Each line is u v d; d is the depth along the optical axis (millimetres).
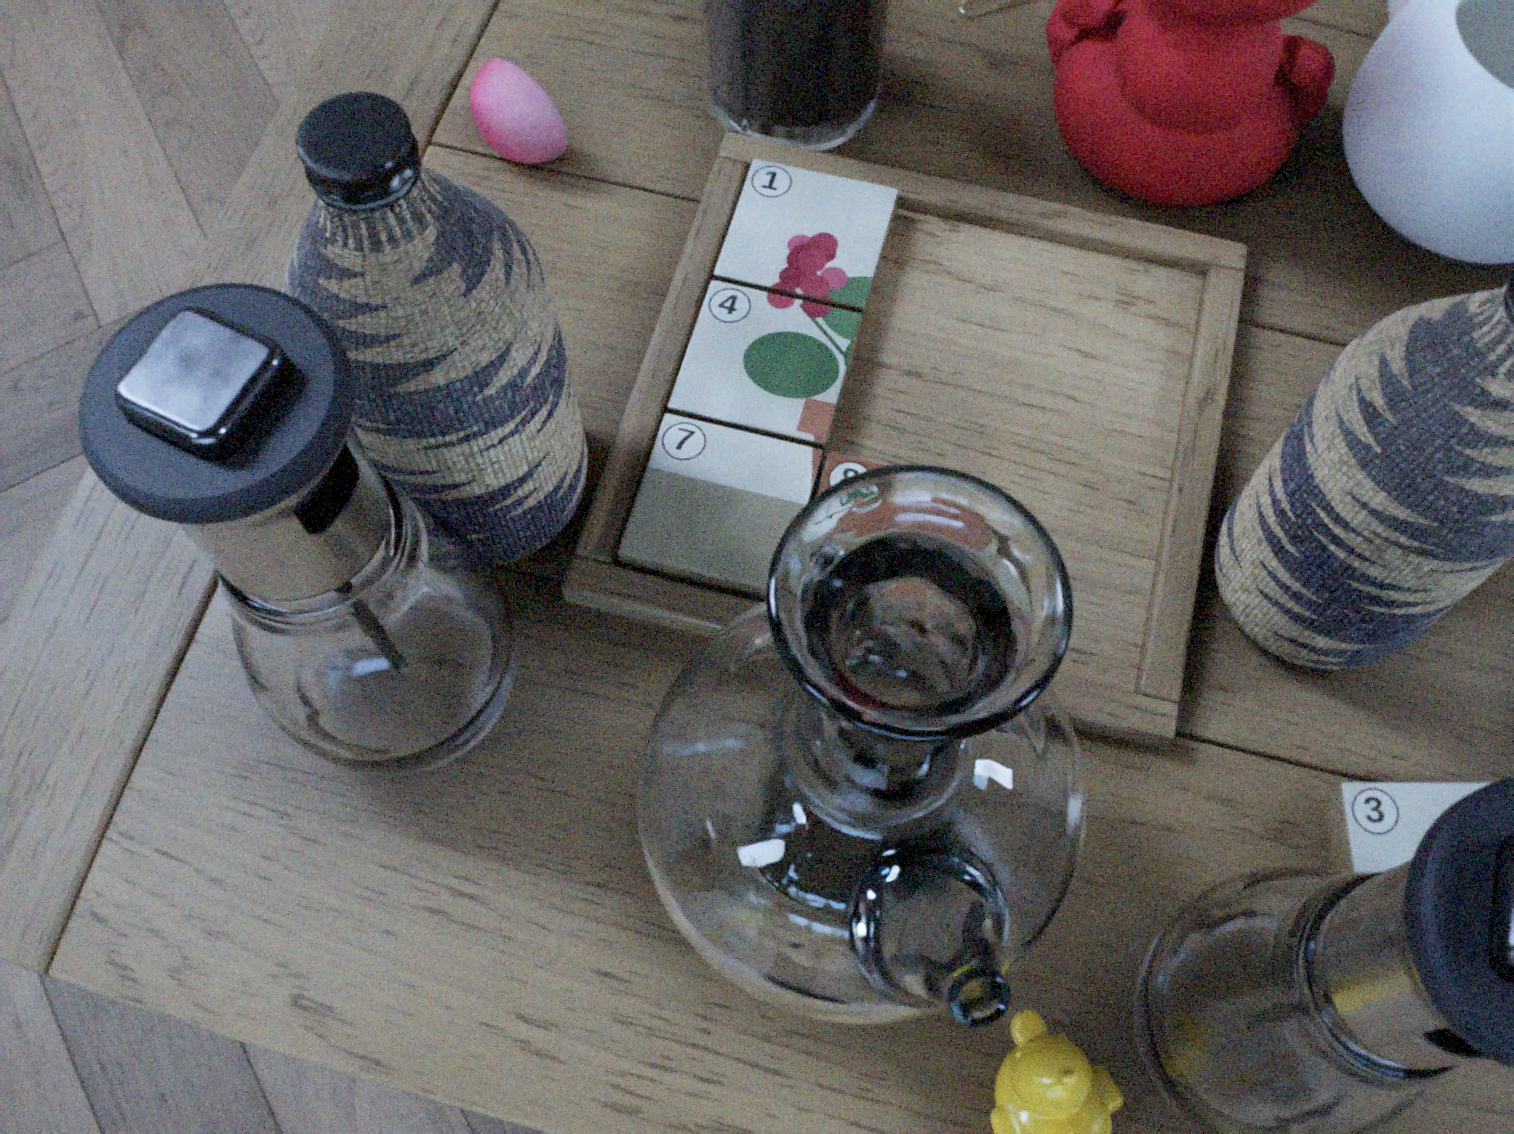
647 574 473
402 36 589
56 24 1596
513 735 461
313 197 552
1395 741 465
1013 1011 427
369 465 338
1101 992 430
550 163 561
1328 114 580
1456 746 465
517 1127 1104
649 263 542
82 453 1353
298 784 453
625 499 484
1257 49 482
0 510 1325
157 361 287
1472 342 342
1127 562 486
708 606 468
